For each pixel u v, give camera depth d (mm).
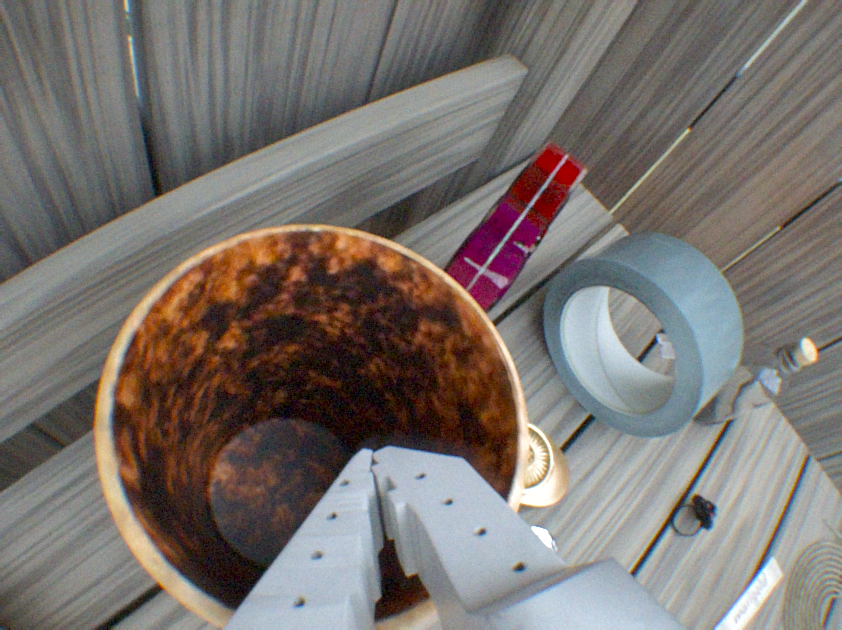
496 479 120
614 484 308
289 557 78
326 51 274
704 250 573
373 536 97
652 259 256
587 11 271
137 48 197
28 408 218
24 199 202
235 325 150
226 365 167
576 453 310
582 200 413
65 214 230
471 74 302
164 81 212
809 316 506
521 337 337
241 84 250
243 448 241
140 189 259
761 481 342
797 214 481
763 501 334
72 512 220
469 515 83
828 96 382
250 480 235
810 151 422
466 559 73
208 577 98
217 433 214
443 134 316
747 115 454
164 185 269
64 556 209
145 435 116
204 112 247
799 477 359
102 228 194
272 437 247
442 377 152
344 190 287
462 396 145
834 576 321
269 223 257
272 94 273
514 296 350
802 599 307
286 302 152
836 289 467
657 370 357
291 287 146
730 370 260
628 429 296
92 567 212
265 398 222
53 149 195
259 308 149
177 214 207
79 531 217
